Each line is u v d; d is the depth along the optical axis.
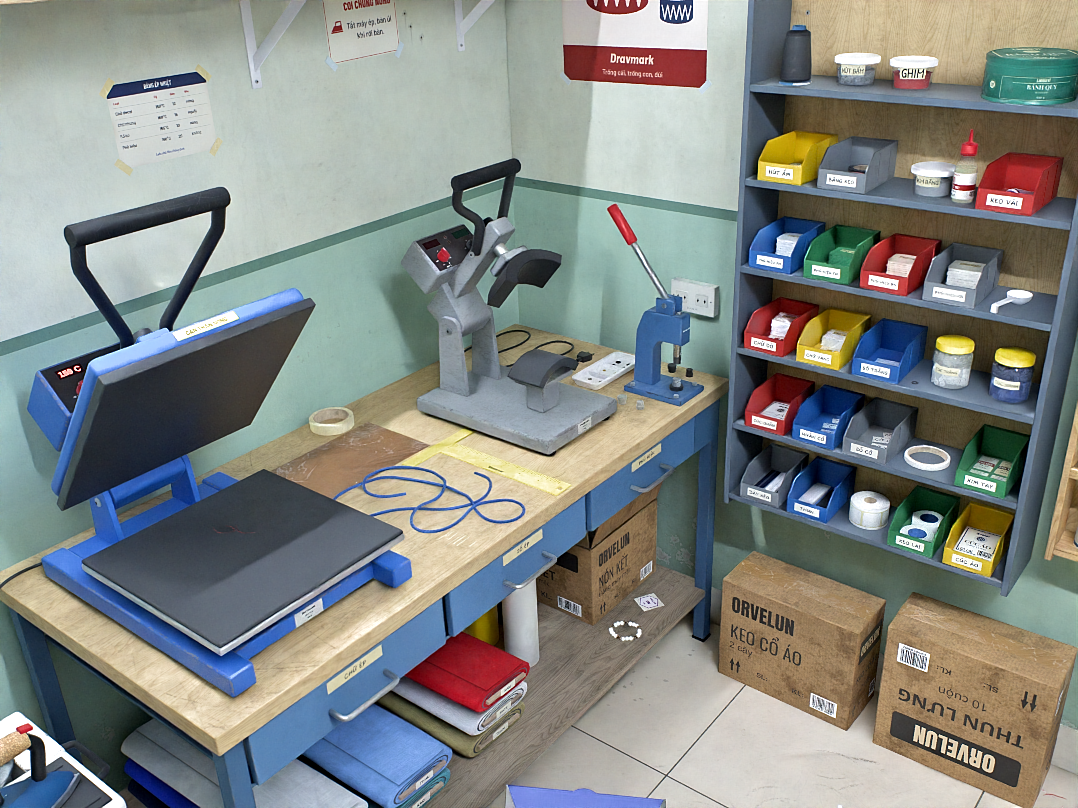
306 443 2.306
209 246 1.670
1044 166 1.951
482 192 2.708
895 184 2.082
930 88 1.967
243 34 2.040
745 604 2.590
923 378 2.150
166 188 1.990
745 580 2.599
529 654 2.505
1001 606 2.354
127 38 1.858
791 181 2.107
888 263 2.147
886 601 2.541
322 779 2.043
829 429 2.360
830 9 2.095
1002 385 2.016
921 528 2.289
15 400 1.859
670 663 2.779
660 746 2.510
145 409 1.588
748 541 2.741
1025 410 2.004
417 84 2.435
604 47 2.462
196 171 2.032
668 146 2.454
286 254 2.255
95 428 1.526
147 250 1.991
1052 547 2.123
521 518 1.995
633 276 2.657
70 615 1.767
